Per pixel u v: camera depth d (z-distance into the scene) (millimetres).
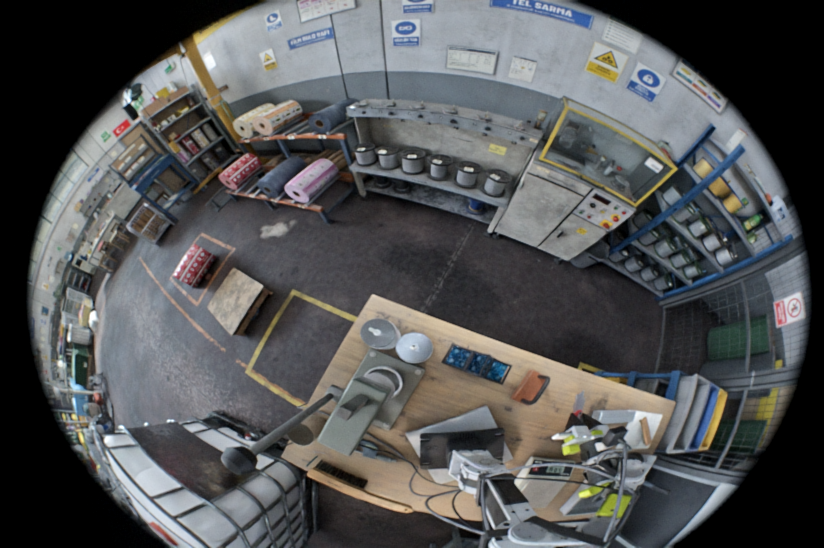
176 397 1175
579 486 379
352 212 1771
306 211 1792
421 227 1709
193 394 1211
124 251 1833
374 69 823
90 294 1540
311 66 764
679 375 528
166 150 1175
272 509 489
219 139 1696
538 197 1070
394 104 877
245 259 1634
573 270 1596
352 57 693
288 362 1358
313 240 1679
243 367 1329
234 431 1019
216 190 2042
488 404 503
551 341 1409
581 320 1456
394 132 1254
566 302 1504
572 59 341
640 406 465
